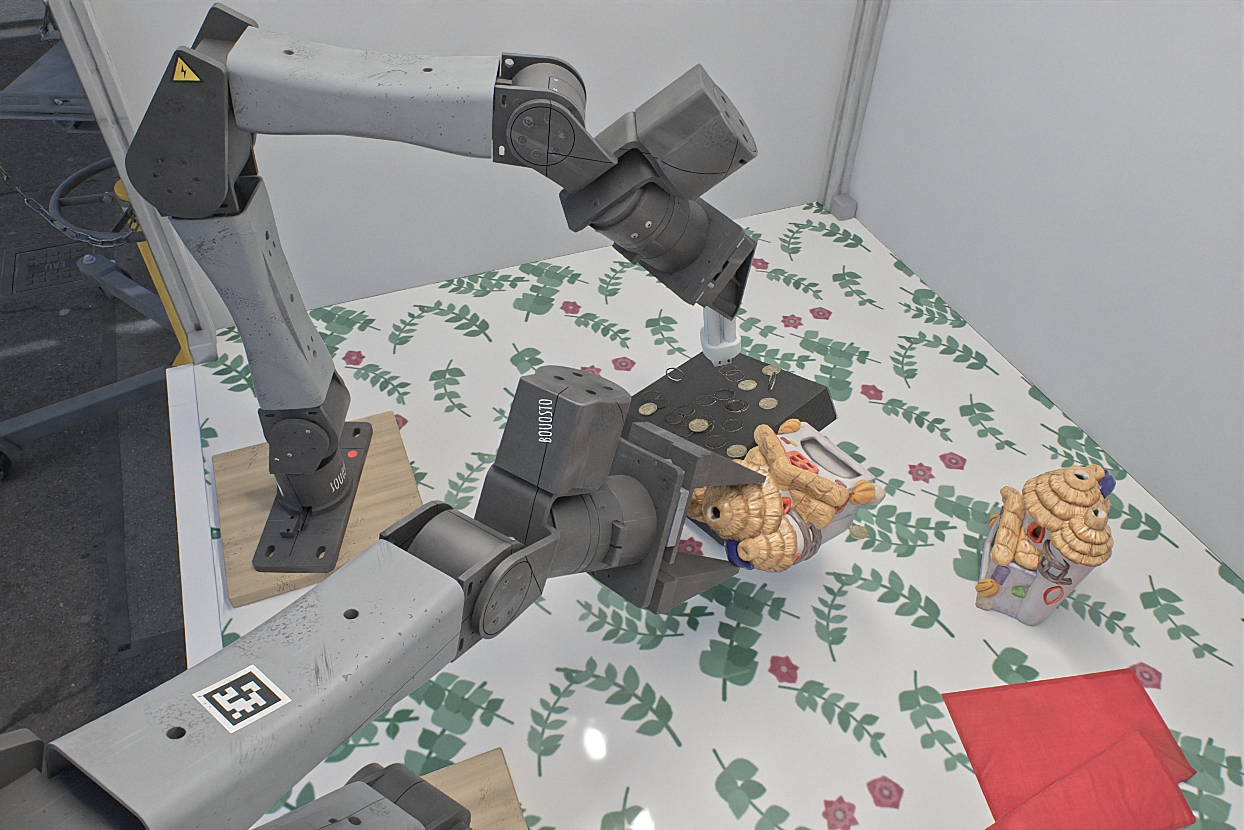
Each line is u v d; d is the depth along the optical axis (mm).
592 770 724
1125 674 797
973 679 791
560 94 583
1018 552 791
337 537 849
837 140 1277
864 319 1153
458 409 1016
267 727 350
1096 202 921
